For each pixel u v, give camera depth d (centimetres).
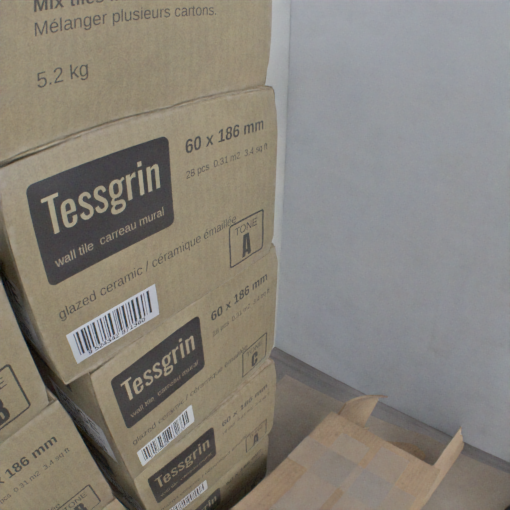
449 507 52.2
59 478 23.2
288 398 72.8
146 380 28.1
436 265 53.8
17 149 15.4
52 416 21.6
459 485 55.3
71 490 24.5
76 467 24.4
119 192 20.8
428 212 51.4
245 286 34.6
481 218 46.8
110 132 19.1
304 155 59.9
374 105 49.5
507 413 54.5
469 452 60.7
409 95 45.9
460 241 50.0
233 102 24.9
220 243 29.2
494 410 56.0
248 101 26.0
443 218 50.3
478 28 36.0
